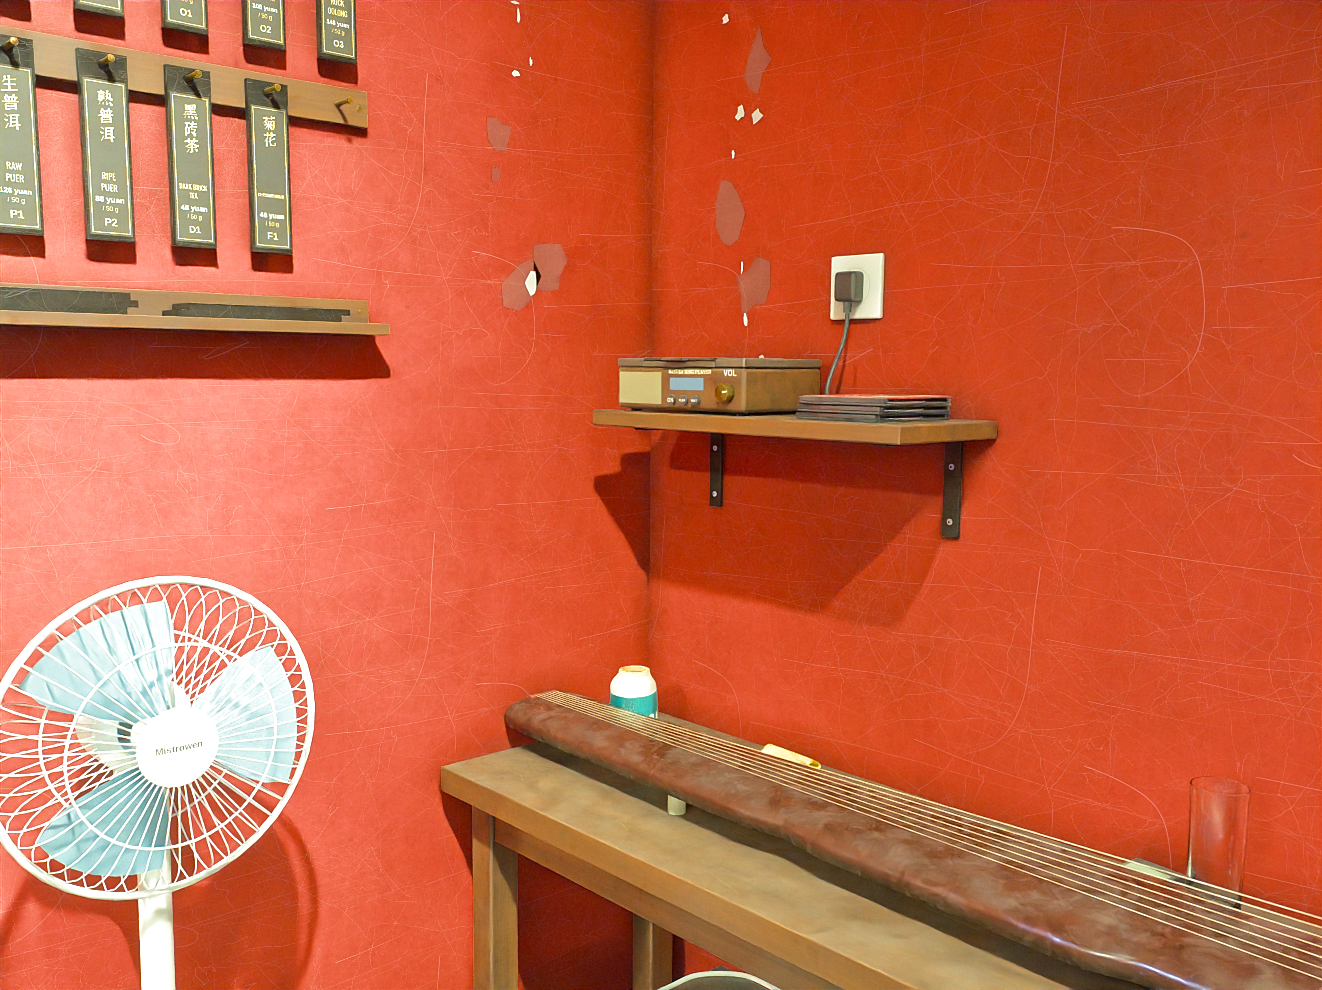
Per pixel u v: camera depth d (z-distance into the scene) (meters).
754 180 1.722
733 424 1.511
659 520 1.926
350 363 1.559
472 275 1.672
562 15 1.736
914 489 1.555
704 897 1.295
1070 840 1.427
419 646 1.669
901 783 1.606
